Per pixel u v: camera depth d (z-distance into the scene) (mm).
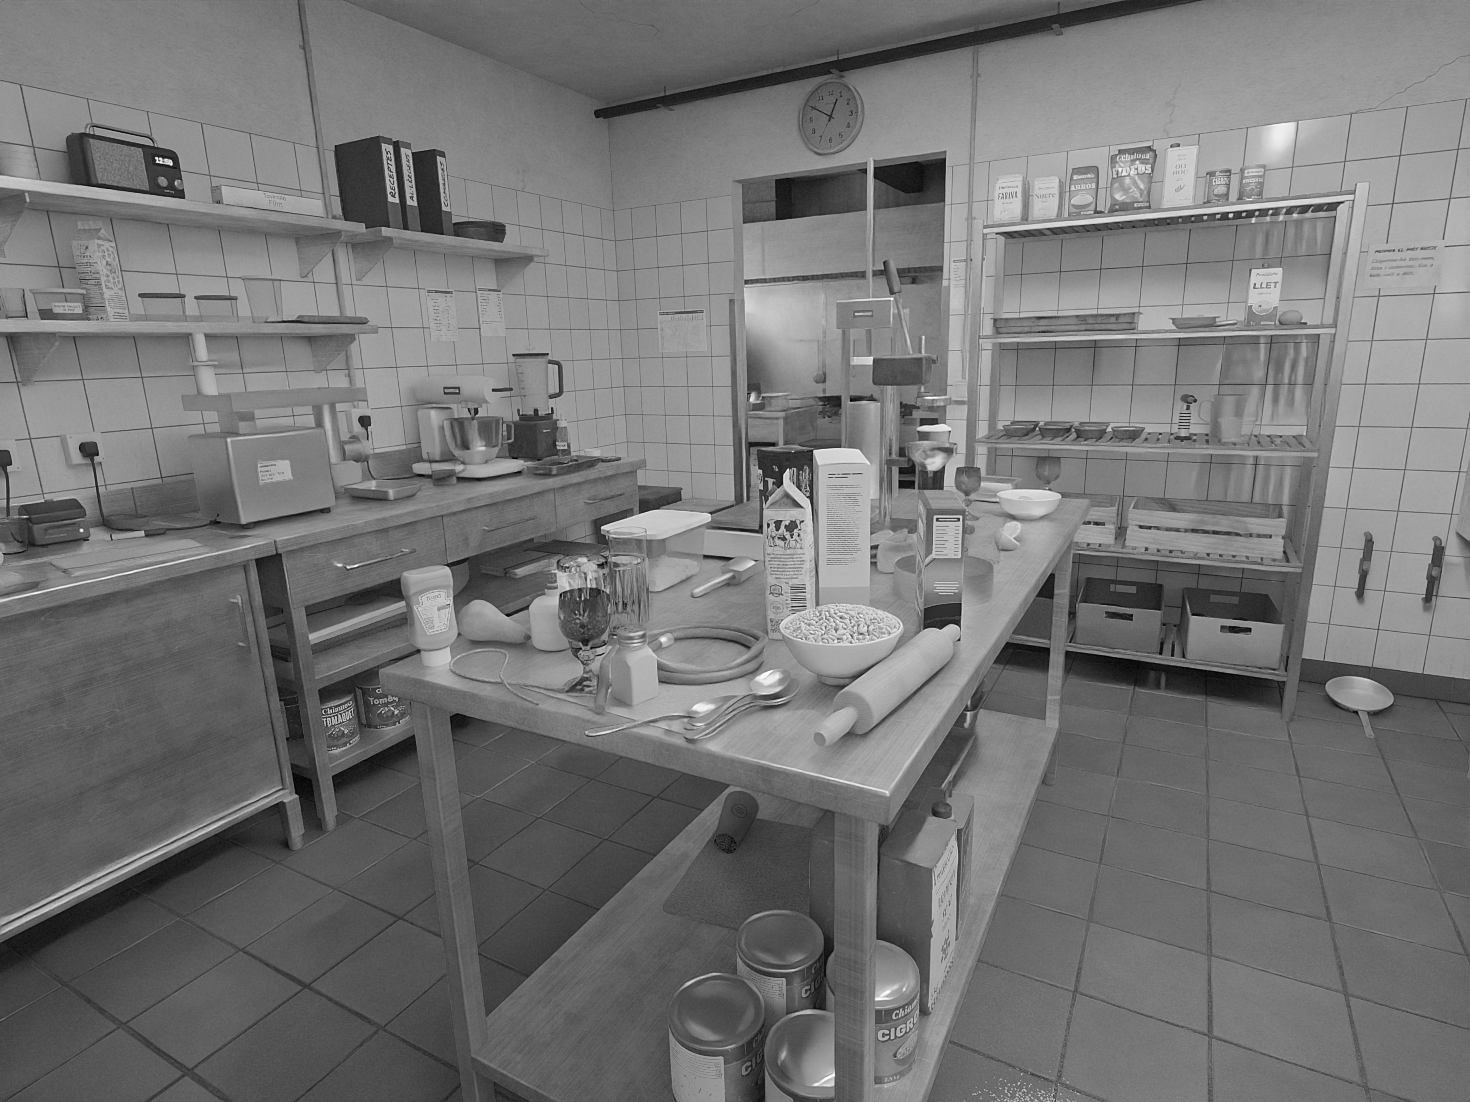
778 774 910
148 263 2451
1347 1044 1595
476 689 1143
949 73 3397
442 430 3216
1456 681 3023
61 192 2023
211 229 2597
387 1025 1707
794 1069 1169
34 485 2258
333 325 2687
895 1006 1274
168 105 2460
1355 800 2425
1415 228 2802
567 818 2447
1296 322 2855
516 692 1118
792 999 1366
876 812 860
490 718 1126
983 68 3333
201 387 2295
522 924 1997
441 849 1299
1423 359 2869
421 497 2729
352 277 3040
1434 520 2951
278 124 2751
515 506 2950
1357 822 2316
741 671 1149
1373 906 1976
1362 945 1851
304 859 2282
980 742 2420
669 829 2376
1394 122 2769
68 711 1841
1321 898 2009
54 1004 1787
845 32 3340
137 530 2285
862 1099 994
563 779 2672
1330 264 2904
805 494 1521
